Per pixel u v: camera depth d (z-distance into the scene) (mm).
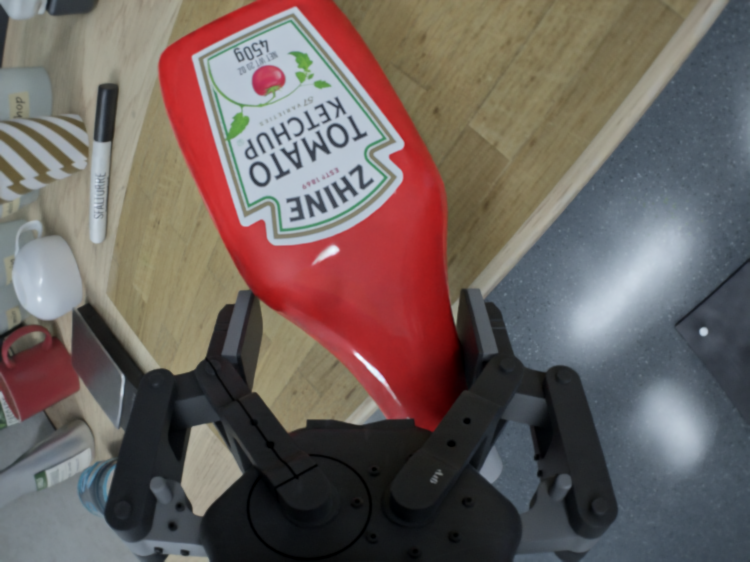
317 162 172
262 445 130
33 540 663
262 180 171
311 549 112
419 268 179
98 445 633
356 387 289
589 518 114
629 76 158
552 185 191
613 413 1131
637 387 1076
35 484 575
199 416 161
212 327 351
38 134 338
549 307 1151
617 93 163
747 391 898
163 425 140
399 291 177
